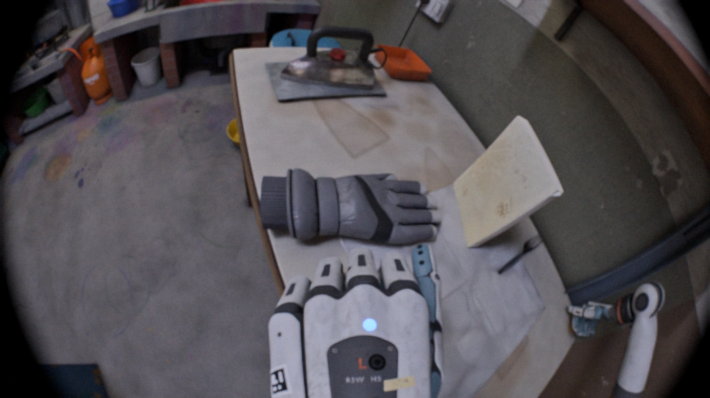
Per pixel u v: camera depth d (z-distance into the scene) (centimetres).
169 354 67.0
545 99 47.0
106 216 81.2
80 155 84.7
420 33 75.7
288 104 48.3
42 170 62.8
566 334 40.4
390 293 11.4
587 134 39.7
